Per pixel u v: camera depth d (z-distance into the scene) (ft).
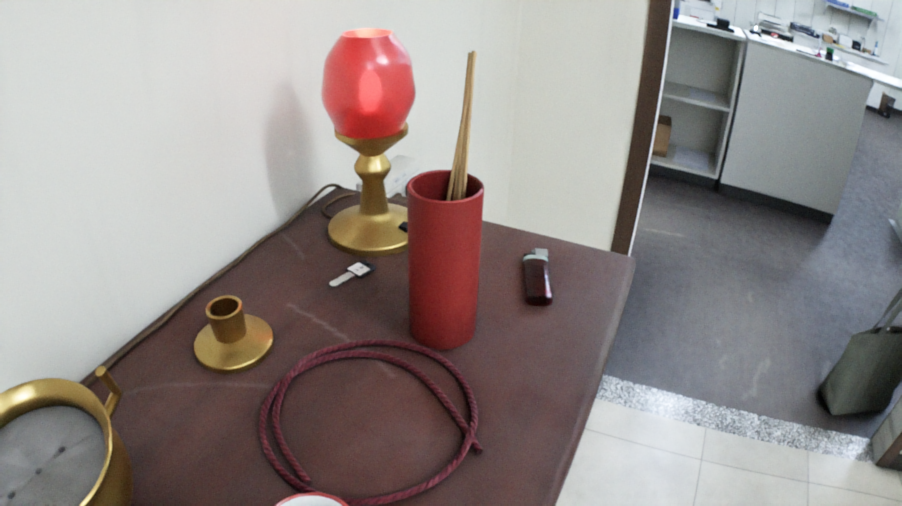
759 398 5.487
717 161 10.130
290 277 1.663
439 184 1.346
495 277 1.695
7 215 0.987
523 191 4.809
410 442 1.152
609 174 4.391
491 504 1.018
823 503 4.118
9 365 1.043
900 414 4.226
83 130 1.154
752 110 8.957
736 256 8.097
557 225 4.829
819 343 6.238
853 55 18.181
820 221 9.267
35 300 1.108
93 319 1.313
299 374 1.314
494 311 1.553
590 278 1.702
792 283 7.460
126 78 1.237
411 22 2.564
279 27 1.745
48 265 1.136
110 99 1.209
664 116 10.844
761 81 8.617
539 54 4.147
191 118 1.507
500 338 1.455
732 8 21.684
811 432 4.952
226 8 1.493
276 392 1.246
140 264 1.453
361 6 2.148
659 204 9.537
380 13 2.294
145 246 1.458
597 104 4.149
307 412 1.210
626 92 4.001
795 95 8.413
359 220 1.837
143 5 1.204
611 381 5.823
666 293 7.236
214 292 1.580
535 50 4.144
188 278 1.659
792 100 8.486
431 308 1.348
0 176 0.946
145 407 1.168
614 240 4.633
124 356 1.310
